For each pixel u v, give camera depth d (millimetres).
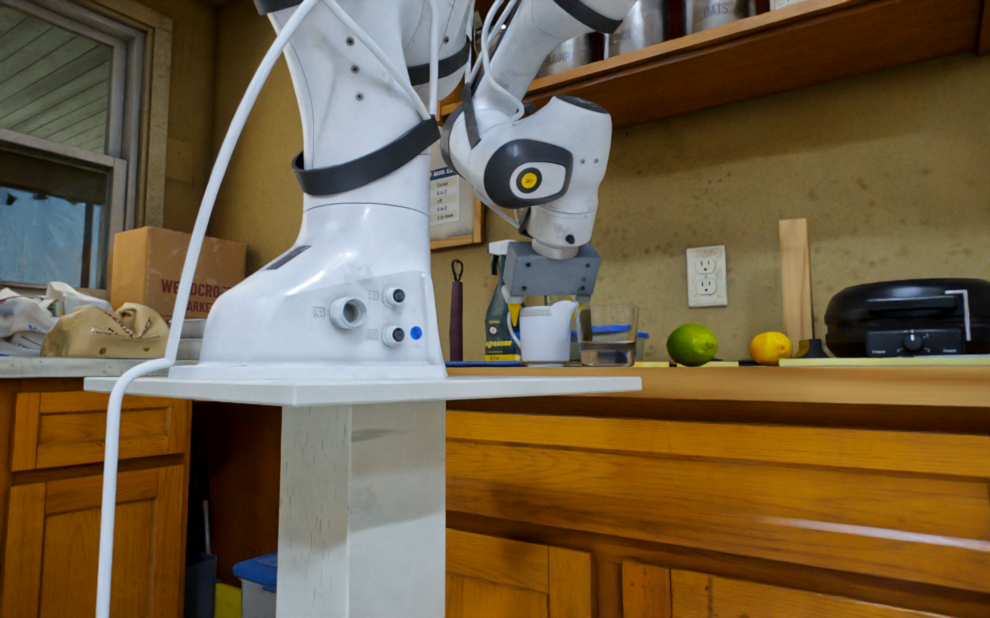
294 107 1950
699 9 1056
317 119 536
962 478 592
